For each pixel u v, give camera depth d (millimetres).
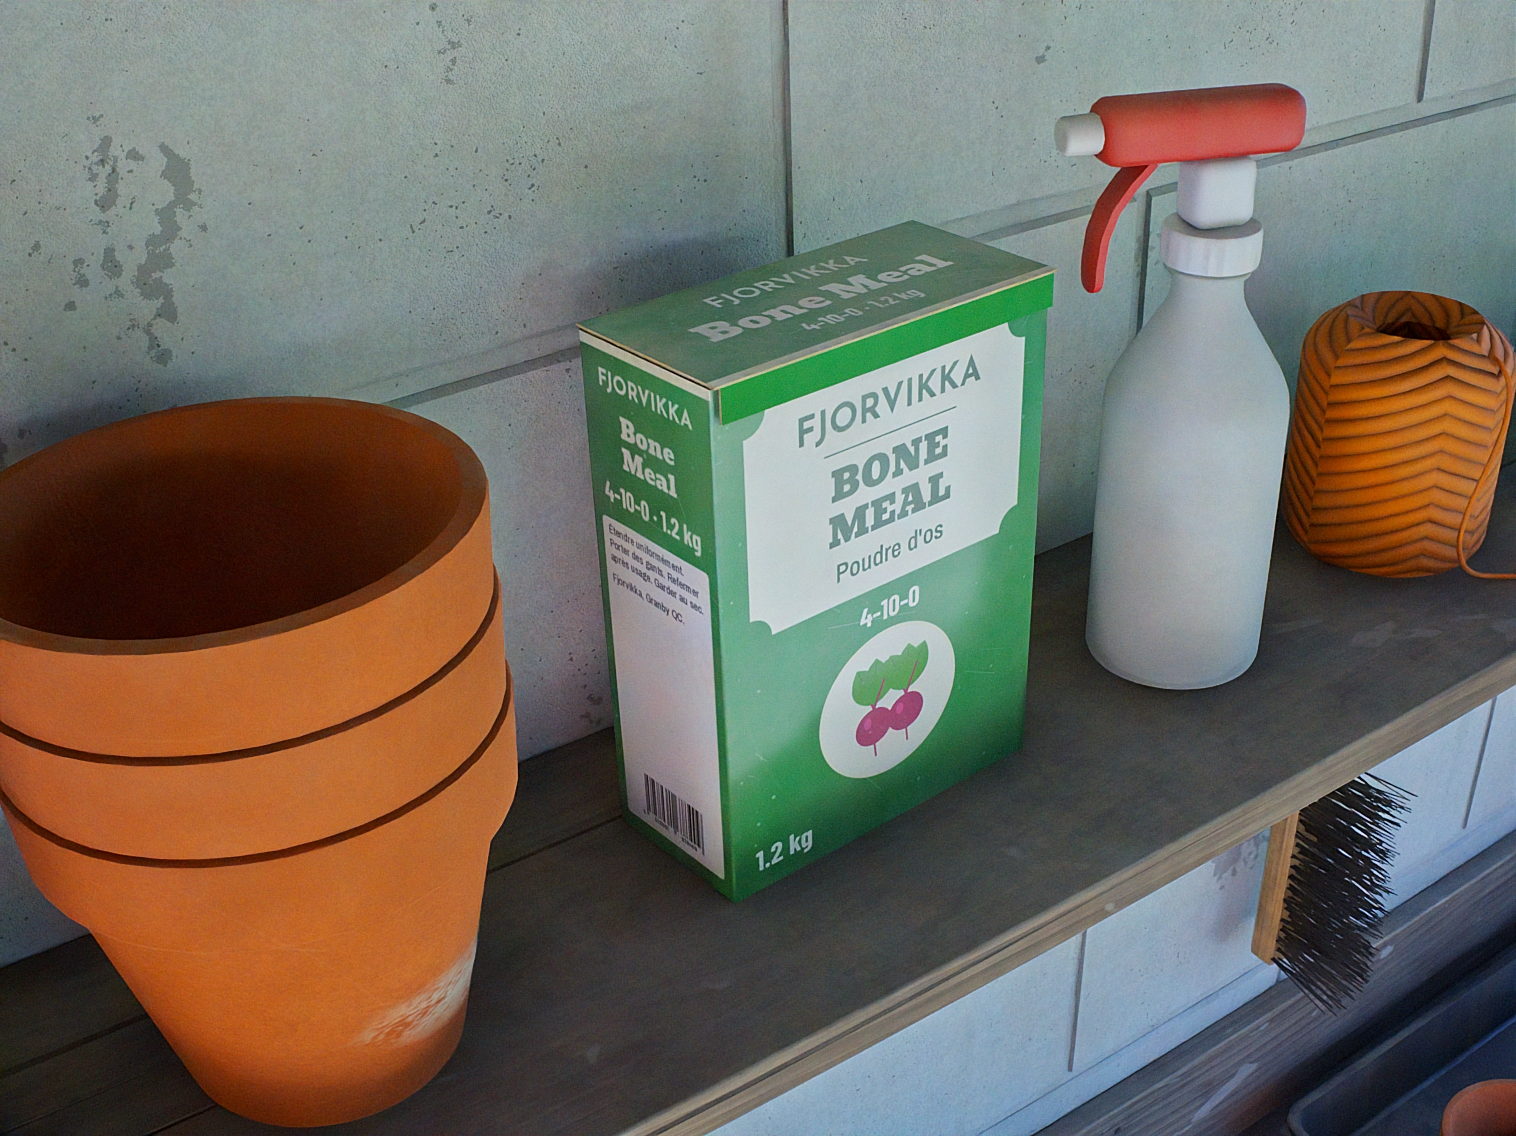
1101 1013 1117
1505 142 974
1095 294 830
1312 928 1092
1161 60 790
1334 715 757
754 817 650
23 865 629
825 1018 612
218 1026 530
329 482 568
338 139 583
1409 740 767
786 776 652
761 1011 615
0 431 558
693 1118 585
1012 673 717
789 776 654
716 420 560
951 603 673
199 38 541
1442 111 934
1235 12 804
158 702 444
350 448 561
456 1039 597
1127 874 676
